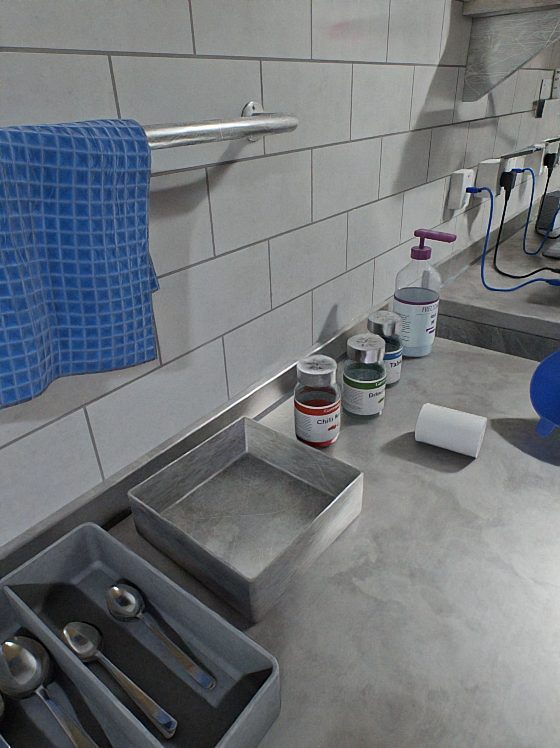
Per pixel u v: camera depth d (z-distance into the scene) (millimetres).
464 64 1035
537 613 467
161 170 522
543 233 1646
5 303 352
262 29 578
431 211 1109
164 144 431
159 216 536
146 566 455
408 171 968
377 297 1013
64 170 359
